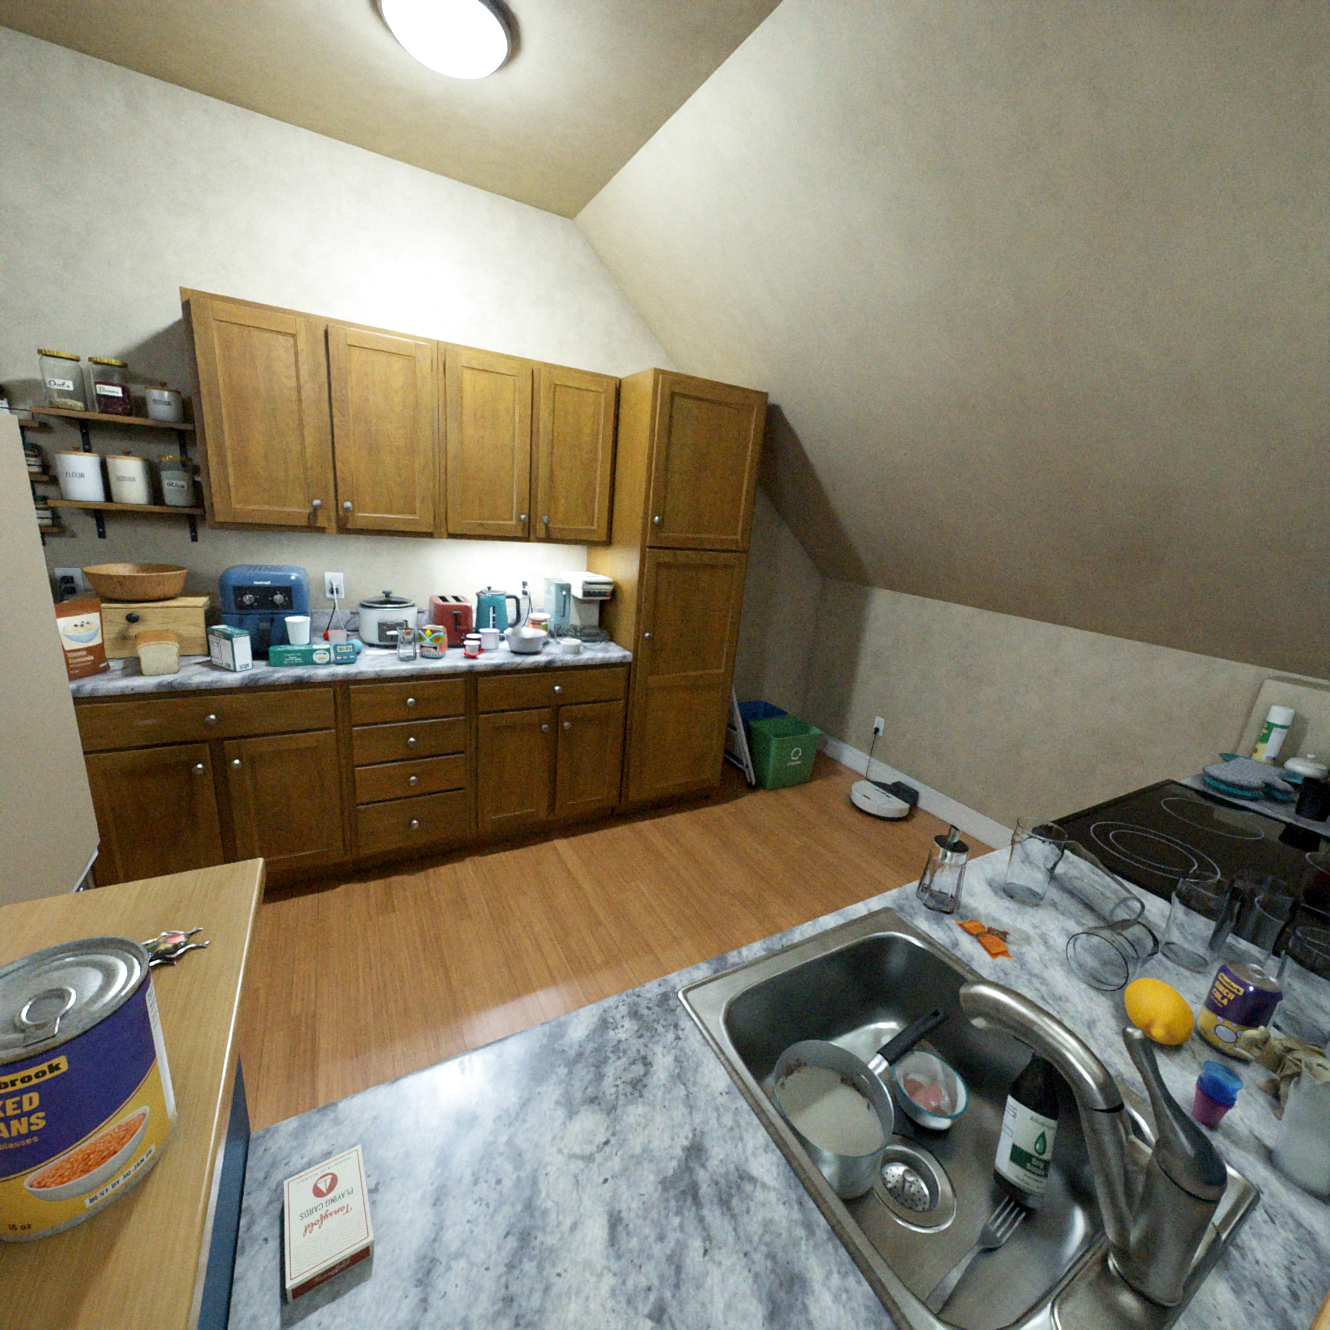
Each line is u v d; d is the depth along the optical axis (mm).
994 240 1522
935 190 1517
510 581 2908
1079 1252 695
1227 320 1336
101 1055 277
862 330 2042
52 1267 269
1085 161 1271
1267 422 1451
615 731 2709
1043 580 2496
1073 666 2637
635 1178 593
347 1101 641
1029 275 1536
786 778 3442
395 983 1877
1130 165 1228
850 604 3760
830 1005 951
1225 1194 625
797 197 1790
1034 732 2802
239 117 2002
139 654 1814
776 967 883
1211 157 1141
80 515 2078
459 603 2460
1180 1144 503
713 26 1488
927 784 3336
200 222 2025
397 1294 493
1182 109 1114
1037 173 1345
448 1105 647
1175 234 1272
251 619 2070
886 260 1767
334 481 2170
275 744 2023
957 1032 913
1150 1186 522
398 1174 579
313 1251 501
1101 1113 555
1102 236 1361
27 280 1869
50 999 282
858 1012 988
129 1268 271
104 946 316
